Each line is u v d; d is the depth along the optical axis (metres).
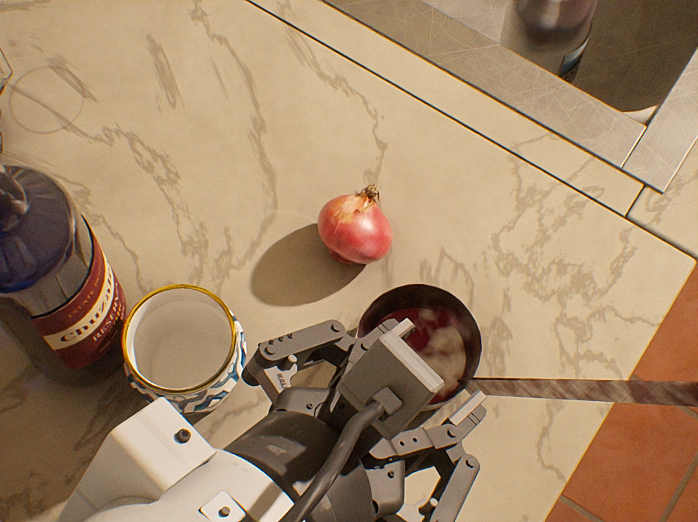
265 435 0.606
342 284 0.895
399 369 0.585
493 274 0.899
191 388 0.783
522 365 0.876
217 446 0.856
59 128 0.935
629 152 0.929
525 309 0.890
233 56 0.956
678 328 1.827
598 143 0.931
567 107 0.941
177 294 0.816
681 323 1.830
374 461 0.642
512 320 0.887
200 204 0.915
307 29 0.964
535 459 0.854
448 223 0.911
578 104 0.942
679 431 1.777
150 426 0.553
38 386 0.869
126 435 0.545
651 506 1.741
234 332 0.795
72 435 0.858
